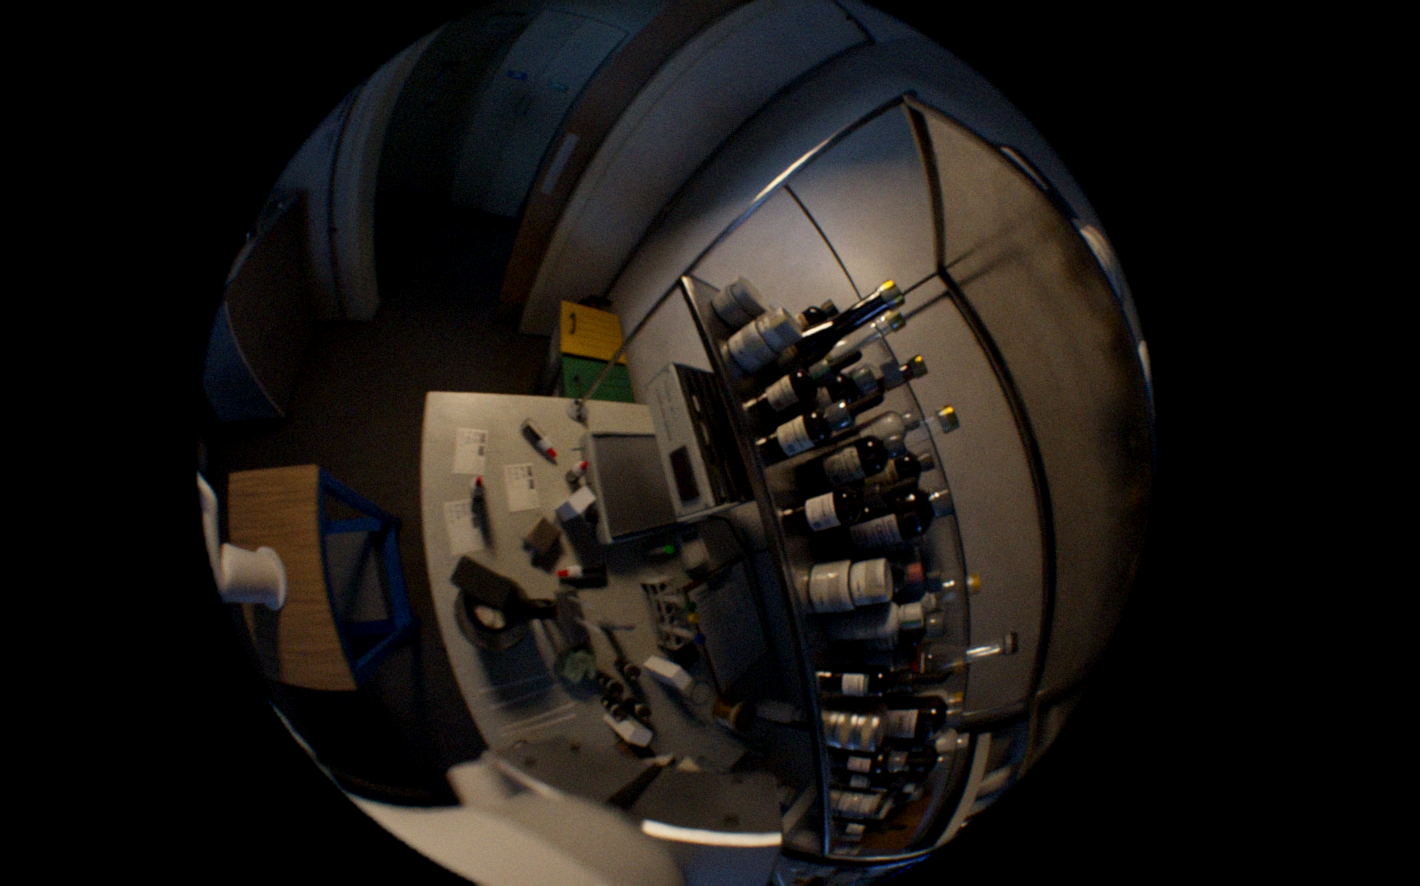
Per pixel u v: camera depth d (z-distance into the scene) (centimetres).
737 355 27.1
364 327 80.6
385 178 72.5
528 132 100.0
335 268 44.4
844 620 19.8
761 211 66.2
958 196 12.3
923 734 11.8
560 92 76.7
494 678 27.1
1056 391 11.5
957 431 35.8
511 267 109.8
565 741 9.3
